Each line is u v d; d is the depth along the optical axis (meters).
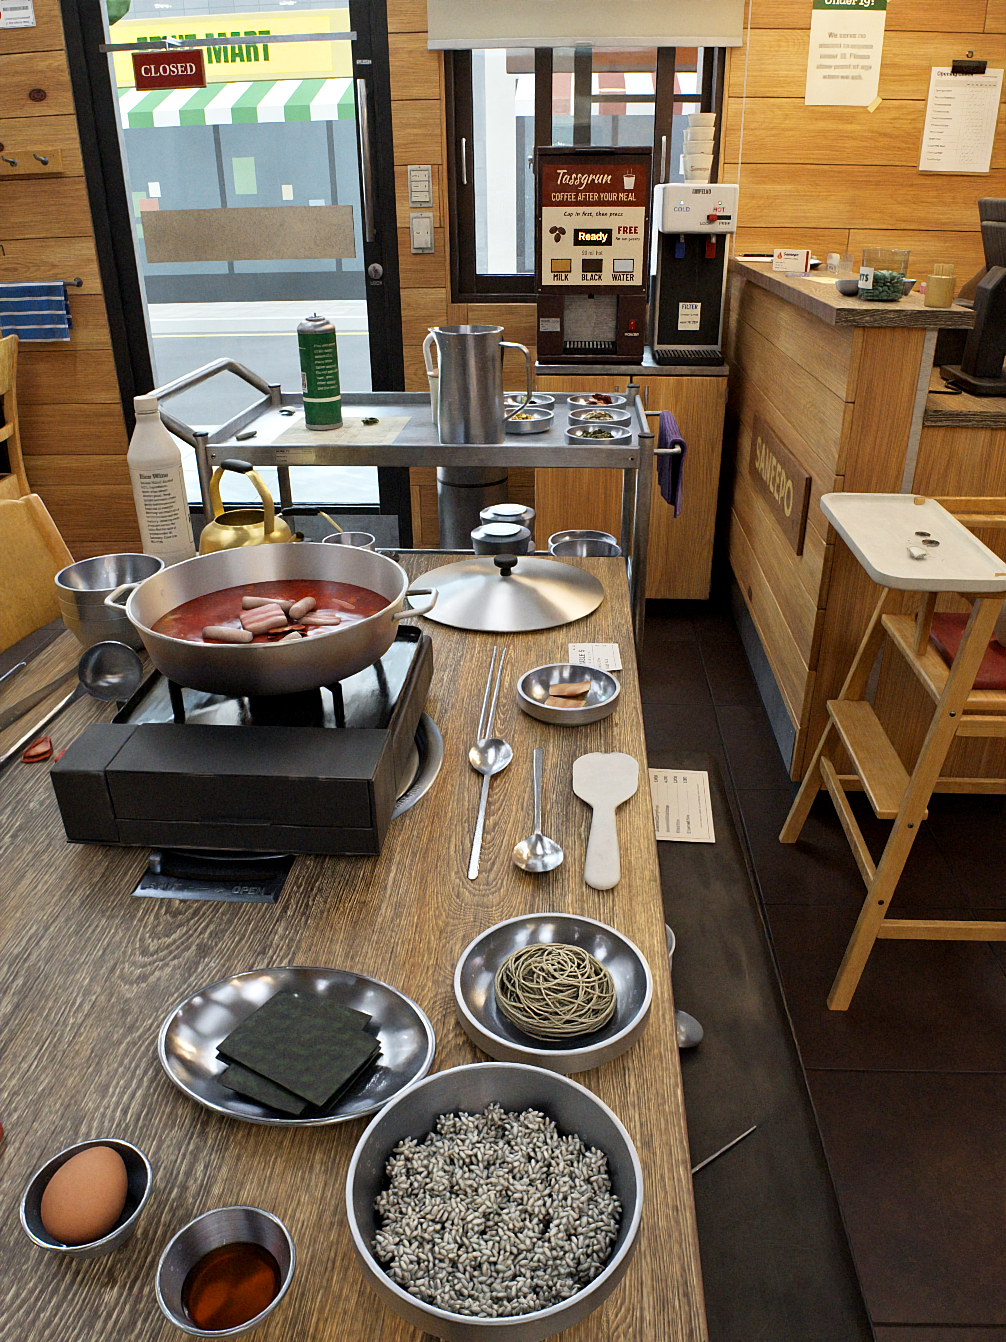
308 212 3.051
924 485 1.773
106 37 2.846
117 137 2.964
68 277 3.135
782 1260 0.787
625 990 0.676
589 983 0.655
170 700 0.947
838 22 2.670
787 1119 0.913
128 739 0.839
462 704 1.072
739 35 2.689
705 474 2.847
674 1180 0.553
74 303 3.173
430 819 0.879
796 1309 0.750
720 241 2.669
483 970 0.693
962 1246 1.232
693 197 2.519
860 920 1.558
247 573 1.054
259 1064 0.612
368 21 2.781
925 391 1.698
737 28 2.681
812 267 2.413
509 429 1.678
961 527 1.499
